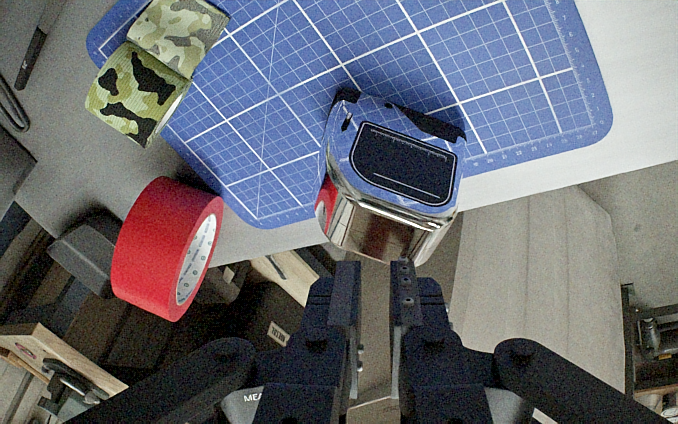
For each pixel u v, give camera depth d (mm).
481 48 237
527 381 83
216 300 1735
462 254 915
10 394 1295
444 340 97
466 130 281
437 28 236
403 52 253
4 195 400
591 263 1164
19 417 1297
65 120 380
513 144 278
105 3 275
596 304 1090
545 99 248
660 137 239
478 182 313
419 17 234
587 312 1048
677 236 1319
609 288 1154
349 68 271
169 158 381
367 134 255
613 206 1326
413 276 128
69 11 286
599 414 72
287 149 335
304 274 1776
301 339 101
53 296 1525
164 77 273
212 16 264
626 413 70
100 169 421
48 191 484
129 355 1728
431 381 86
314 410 73
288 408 74
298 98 298
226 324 1825
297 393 77
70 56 319
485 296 893
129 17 278
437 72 257
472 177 311
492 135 278
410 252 248
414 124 268
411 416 79
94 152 403
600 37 210
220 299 1719
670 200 1229
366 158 244
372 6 237
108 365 1522
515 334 890
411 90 271
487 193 318
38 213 534
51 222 540
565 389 79
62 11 287
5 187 403
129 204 452
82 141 396
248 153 348
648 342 1627
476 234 964
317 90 289
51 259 1491
